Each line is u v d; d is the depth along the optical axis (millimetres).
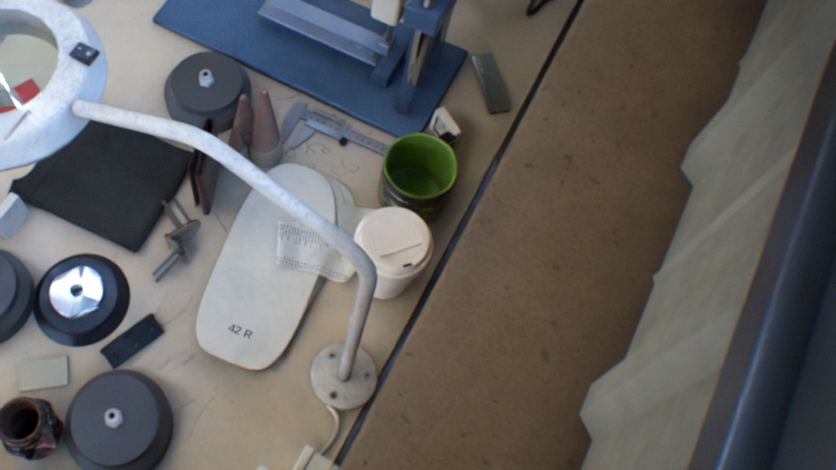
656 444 434
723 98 689
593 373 586
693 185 651
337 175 1122
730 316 381
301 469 675
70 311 1013
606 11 737
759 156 515
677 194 649
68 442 945
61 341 1025
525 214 647
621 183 656
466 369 591
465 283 622
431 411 578
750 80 574
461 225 1079
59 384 997
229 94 1139
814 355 297
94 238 1093
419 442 569
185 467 950
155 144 1145
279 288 1031
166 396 990
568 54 716
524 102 1166
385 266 920
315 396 982
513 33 1221
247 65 1205
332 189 1102
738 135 586
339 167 1127
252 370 1000
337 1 1249
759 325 320
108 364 1012
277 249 1048
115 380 957
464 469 559
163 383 998
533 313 609
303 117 1164
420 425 574
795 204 347
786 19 629
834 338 289
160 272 1066
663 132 676
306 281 1034
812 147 362
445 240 1070
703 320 411
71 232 1099
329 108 1173
